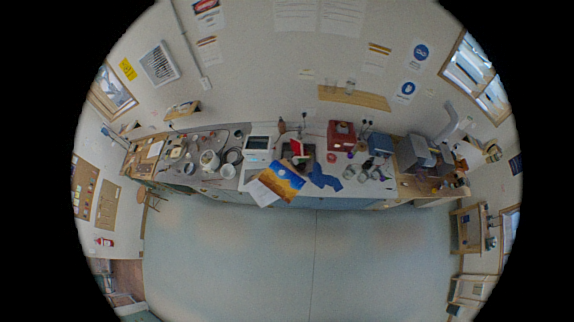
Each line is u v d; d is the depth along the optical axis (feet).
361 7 0.960
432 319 3.120
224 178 3.529
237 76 2.480
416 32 0.982
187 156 3.746
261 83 2.718
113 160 3.223
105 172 2.705
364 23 1.235
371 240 5.606
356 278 4.998
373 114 3.288
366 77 2.316
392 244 5.462
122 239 3.442
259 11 1.177
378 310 4.217
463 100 1.671
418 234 5.516
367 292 4.684
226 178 3.435
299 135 3.584
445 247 4.995
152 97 2.382
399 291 4.485
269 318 4.301
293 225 5.934
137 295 3.376
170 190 5.413
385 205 4.838
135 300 3.092
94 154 1.862
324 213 6.108
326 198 4.093
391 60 1.762
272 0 1.000
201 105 3.163
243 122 3.956
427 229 5.560
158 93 2.341
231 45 1.748
